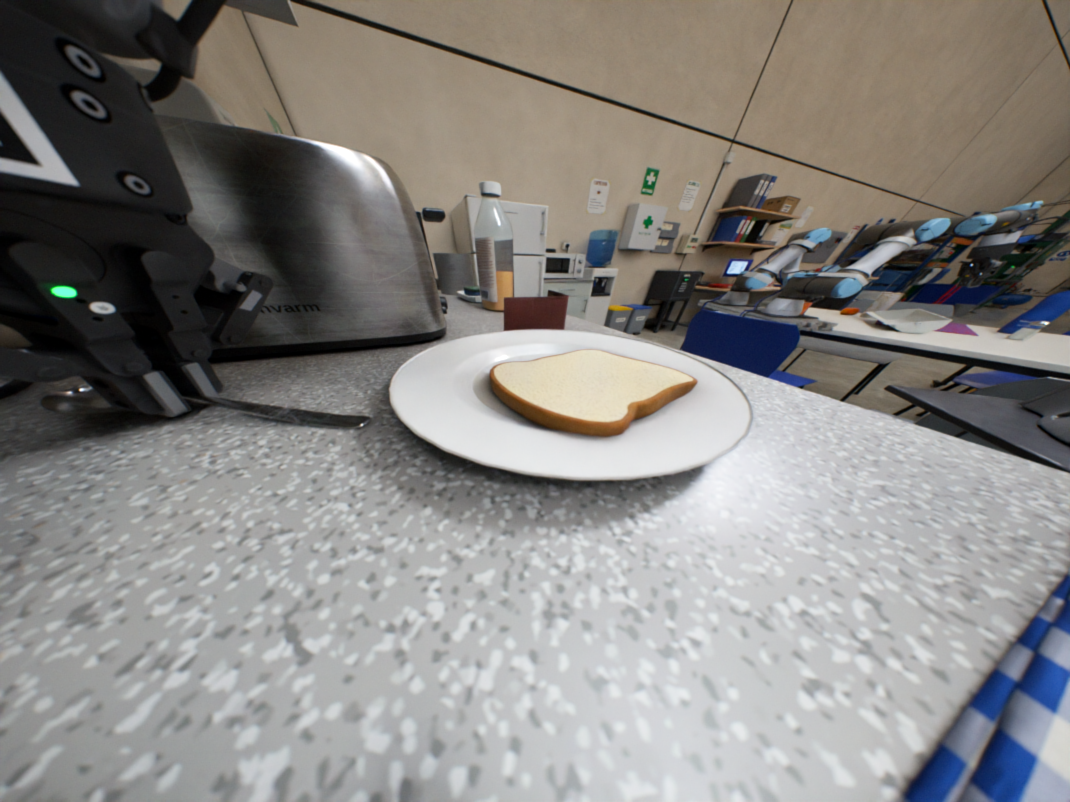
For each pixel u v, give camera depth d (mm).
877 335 886
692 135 2195
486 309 479
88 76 65
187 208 94
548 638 58
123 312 109
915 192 4026
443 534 80
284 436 123
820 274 901
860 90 2524
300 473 102
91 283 87
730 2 1732
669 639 59
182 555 73
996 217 735
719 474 106
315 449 115
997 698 51
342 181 168
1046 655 55
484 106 1607
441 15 1333
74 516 84
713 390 145
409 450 116
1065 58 3363
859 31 2166
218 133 140
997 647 59
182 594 65
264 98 1085
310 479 100
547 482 100
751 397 170
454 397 138
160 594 65
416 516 86
